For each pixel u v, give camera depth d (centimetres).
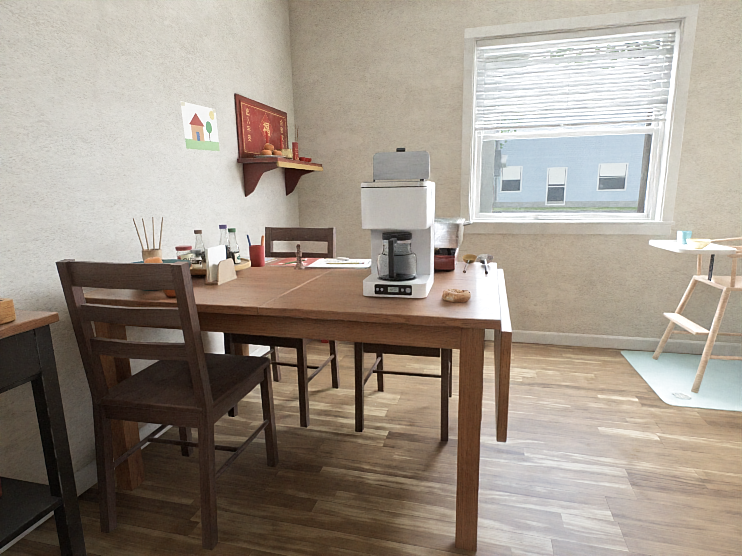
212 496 136.6
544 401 230.4
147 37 189.2
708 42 260.8
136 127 184.9
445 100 301.8
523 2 279.5
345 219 335.4
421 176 145.9
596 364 277.9
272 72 295.7
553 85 286.5
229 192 251.9
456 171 309.1
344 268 195.6
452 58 295.7
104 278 124.4
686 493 160.2
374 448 190.3
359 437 198.9
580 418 212.9
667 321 295.1
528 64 288.5
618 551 135.1
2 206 135.6
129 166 182.0
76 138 158.6
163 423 137.6
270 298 142.1
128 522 149.7
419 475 171.9
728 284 237.2
